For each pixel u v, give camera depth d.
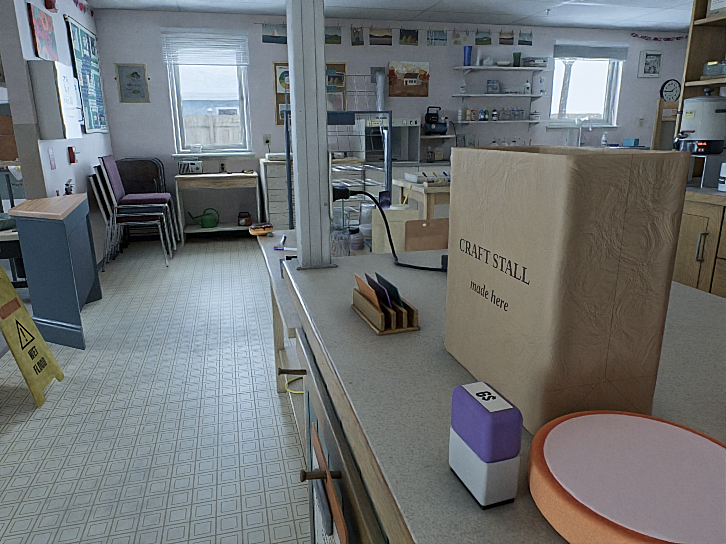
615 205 0.397
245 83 5.542
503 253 0.474
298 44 0.895
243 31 5.291
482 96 6.067
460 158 0.547
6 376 2.530
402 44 5.758
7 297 2.261
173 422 2.114
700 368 0.568
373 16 5.500
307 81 0.915
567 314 0.411
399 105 5.946
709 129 2.219
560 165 0.382
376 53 5.735
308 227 0.982
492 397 0.365
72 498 1.680
